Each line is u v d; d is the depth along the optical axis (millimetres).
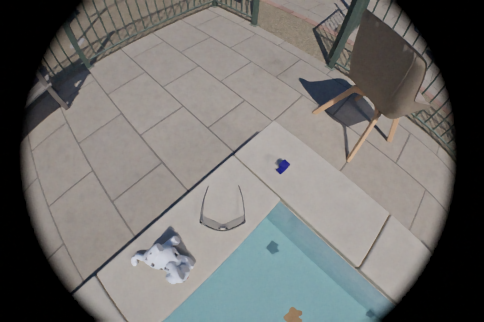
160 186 1210
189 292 528
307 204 660
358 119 1510
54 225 1056
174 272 468
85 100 1547
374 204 662
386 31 686
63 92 1599
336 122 1487
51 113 1482
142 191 1191
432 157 1363
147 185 1211
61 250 990
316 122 1480
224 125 1445
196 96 1576
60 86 1639
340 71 1789
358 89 1178
